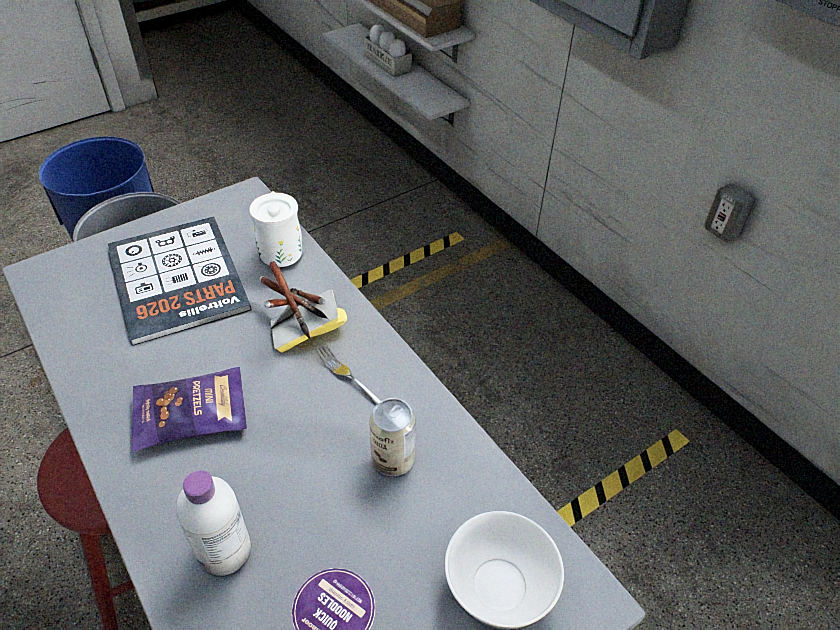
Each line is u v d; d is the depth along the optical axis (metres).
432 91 2.460
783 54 1.448
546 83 2.069
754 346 1.820
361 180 2.799
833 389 1.674
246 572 0.954
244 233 1.437
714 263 1.819
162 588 0.938
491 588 0.934
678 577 1.708
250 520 1.006
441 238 2.563
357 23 2.845
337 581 0.837
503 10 2.096
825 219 1.517
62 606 1.646
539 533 0.933
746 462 1.931
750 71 1.523
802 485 1.870
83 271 1.355
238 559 0.937
